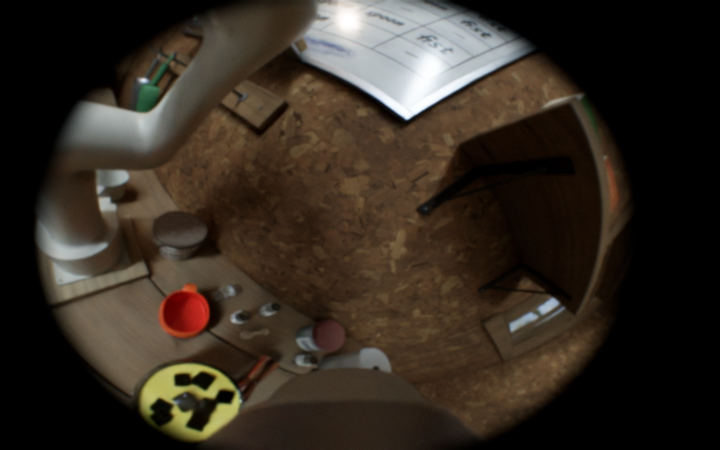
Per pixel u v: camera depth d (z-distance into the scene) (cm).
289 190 24.3
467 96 12.1
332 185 22.7
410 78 12.2
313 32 9.0
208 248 31.5
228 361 16.2
